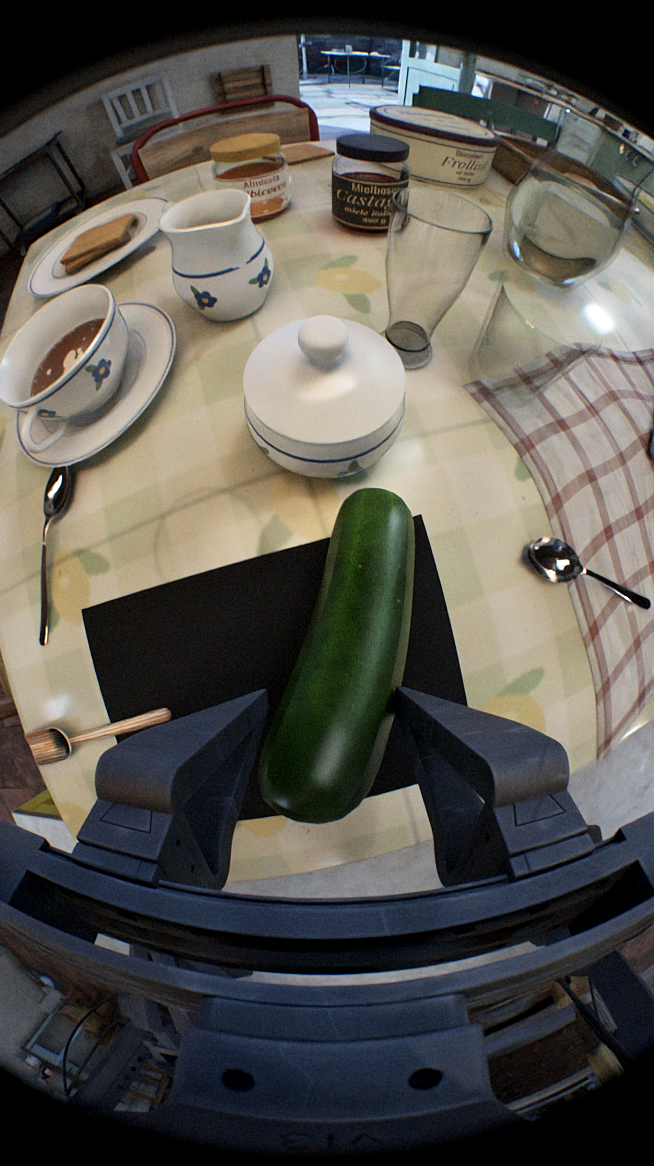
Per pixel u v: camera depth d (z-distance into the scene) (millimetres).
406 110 151
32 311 247
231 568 227
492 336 229
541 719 217
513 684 219
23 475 236
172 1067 58
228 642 225
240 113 824
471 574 222
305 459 174
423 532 224
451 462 226
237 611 226
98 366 177
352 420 154
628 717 212
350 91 1221
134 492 231
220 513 229
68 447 217
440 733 92
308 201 242
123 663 227
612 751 340
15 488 236
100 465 233
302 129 305
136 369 230
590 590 218
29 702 228
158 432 233
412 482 226
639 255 230
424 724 105
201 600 227
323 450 165
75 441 218
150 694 225
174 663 225
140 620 227
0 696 1016
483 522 223
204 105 668
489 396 226
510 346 228
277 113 250
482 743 74
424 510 225
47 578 231
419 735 116
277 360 151
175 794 65
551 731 216
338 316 233
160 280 241
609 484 221
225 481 229
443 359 229
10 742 1012
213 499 229
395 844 216
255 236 166
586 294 229
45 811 383
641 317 226
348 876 346
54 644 229
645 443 221
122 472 232
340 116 1145
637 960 810
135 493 231
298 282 235
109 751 69
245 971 332
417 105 212
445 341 229
